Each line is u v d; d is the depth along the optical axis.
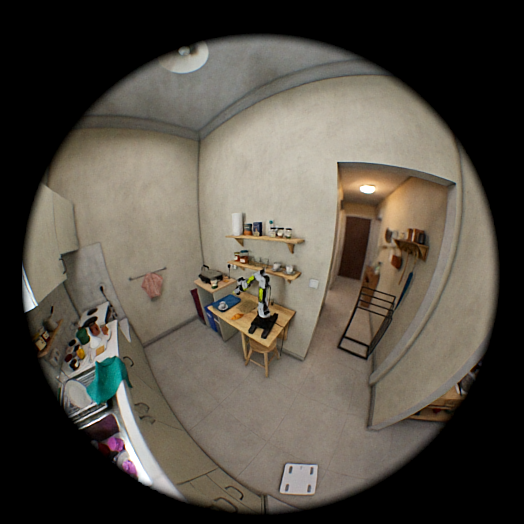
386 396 0.565
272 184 1.004
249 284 1.117
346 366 1.237
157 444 0.183
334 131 0.541
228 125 0.980
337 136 0.550
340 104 0.387
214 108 0.773
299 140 0.715
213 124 1.039
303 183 0.854
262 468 0.349
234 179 1.217
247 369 1.338
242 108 0.780
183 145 1.171
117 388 0.284
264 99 0.641
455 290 0.268
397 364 0.672
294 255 1.111
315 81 0.335
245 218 1.301
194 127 1.045
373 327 1.679
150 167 0.982
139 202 1.050
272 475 0.286
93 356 0.355
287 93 0.516
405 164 0.360
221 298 1.532
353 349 1.457
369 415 0.590
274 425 0.729
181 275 1.806
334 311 2.344
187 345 1.588
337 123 0.494
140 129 0.617
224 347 1.638
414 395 0.291
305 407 0.871
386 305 1.426
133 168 0.820
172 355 1.378
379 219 2.594
